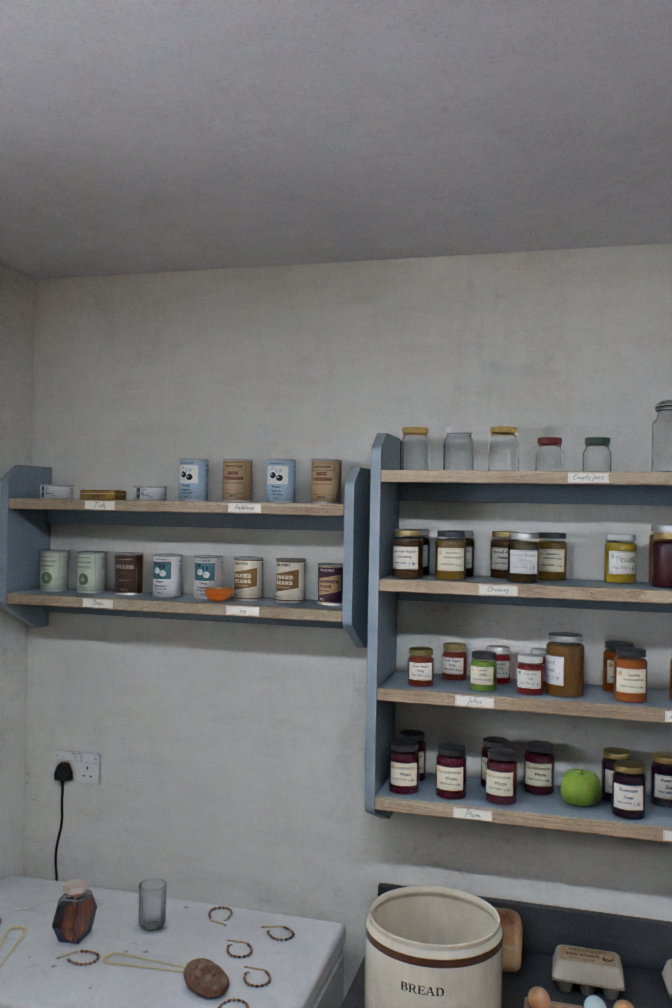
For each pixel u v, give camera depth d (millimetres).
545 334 2149
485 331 2188
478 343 2192
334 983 2042
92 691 2465
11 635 2447
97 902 2227
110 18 1160
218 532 2370
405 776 2028
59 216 1967
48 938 2039
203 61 1268
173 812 2396
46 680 2503
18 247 2213
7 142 1567
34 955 1961
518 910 2127
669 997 1932
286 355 2324
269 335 2338
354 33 1185
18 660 2480
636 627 2087
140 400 2435
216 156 1612
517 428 2052
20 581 2368
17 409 2455
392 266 2252
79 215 1958
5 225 2039
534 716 2146
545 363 2149
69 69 1299
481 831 2177
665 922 2049
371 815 2251
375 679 2014
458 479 1971
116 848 2440
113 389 2458
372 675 2016
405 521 2236
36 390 2522
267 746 2327
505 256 2177
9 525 2318
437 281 2221
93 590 2347
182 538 2397
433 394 2220
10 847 2459
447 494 2187
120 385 2452
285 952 1996
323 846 2283
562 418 2137
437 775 2024
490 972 1772
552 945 2105
